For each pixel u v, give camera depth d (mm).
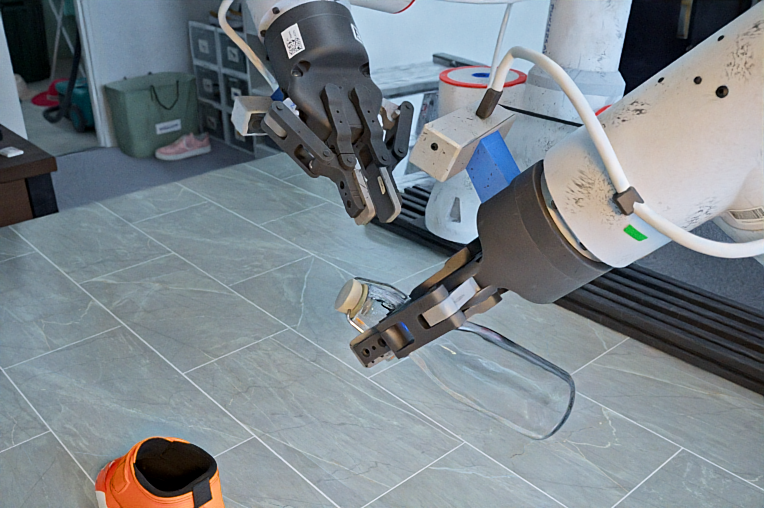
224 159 3725
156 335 934
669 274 2599
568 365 865
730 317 908
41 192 1464
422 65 2041
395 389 829
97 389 836
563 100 901
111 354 898
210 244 1165
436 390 827
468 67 1086
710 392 817
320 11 602
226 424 780
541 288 447
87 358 891
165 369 869
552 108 909
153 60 3929
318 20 598
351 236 1184
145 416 793
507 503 677
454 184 1062
